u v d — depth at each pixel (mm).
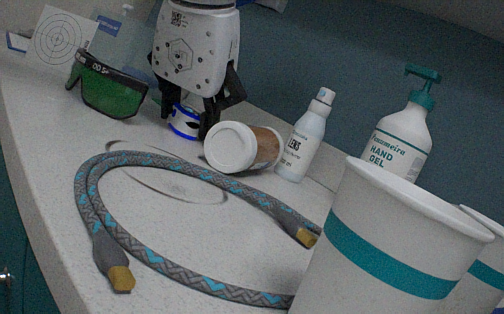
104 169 239
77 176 205
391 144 400
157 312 138
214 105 443
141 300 141
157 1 1030
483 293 188
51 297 177
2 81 320
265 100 710
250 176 426
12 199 248
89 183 204
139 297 142
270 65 715
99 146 291
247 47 761
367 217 132
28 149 217
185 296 158
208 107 443
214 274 189
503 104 437
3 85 310
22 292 224
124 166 277
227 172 380
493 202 432
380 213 128
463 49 484
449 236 118
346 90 604
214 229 244
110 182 237
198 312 151
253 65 743
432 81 411
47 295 181
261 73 726
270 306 177
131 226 196
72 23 494
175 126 466
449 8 452
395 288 126
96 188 202
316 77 644
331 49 633
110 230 173
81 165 224
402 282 124
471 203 453
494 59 450
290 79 680
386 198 127
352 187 142
